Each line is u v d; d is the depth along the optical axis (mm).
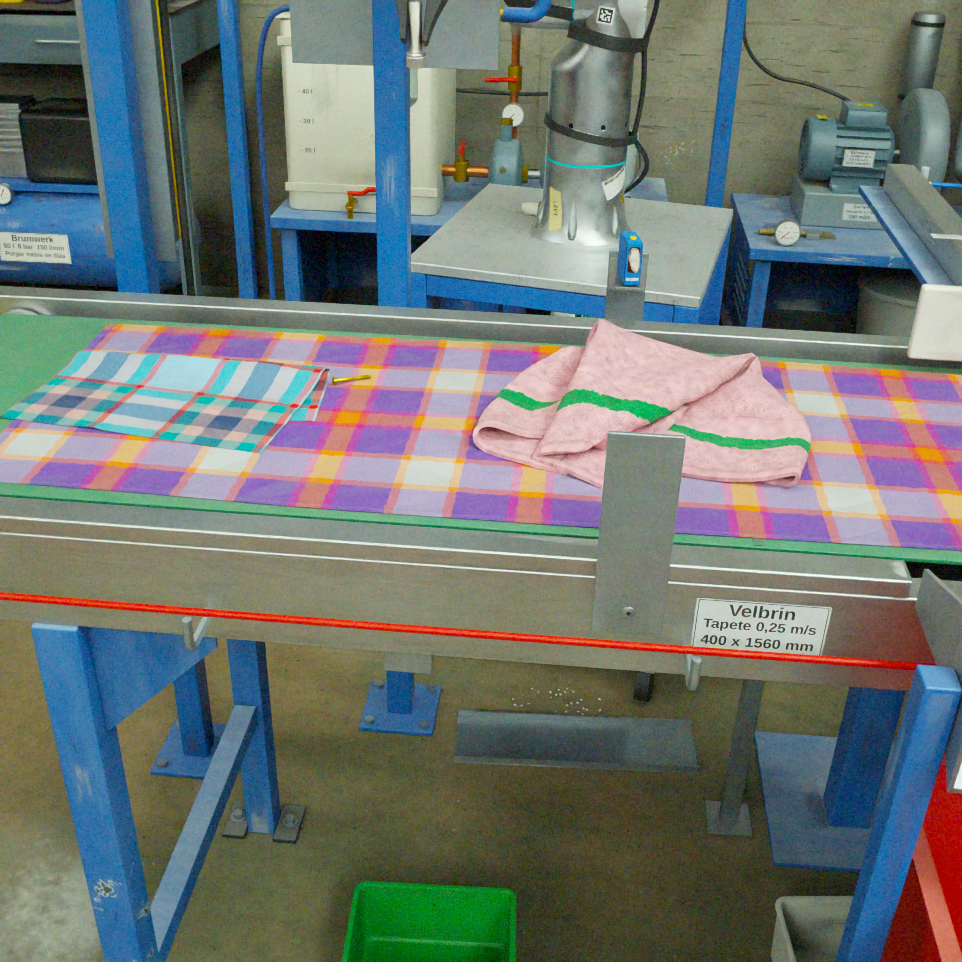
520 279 1653
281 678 1986
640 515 832
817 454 1034
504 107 3021
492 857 1652
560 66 1670
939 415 1111
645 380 1053
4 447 1012
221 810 1411
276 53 3264
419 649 916
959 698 732
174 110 1355
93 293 1310
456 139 3336
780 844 1673
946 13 3042
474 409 1097
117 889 1087
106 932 1121
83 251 3091
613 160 1723
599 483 971
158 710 1907
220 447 1019
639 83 3211
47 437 1029
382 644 917
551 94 1704
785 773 1801
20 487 954
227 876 1610
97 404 1083
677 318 1613
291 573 892
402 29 936
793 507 953
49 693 972
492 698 1954
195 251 2972
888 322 3007
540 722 1900
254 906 1566
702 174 3318
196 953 1497
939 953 764
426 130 2797
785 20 3092
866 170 2965
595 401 1015
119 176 1354
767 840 1690
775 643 880
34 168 3040
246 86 3318
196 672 1720
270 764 1627
